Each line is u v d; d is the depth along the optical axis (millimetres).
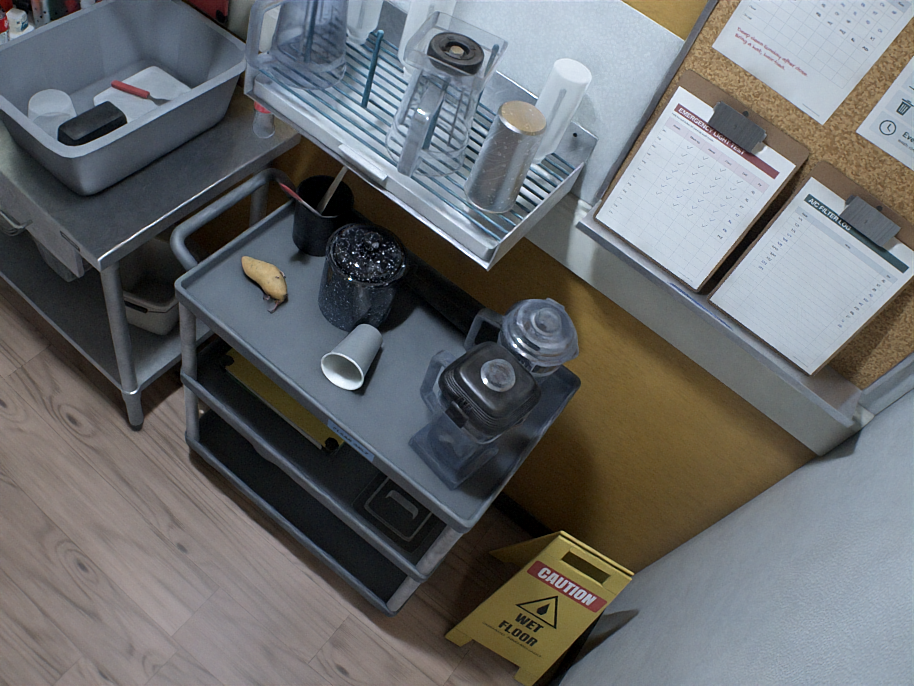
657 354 1524
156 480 2069
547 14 1209
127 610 1853
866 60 945
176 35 1663
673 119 1157
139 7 1633
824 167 1068
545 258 1552
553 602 1754
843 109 1004
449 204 1198
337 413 1402
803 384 1209
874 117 983
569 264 1496
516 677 1992
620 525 1963
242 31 1651
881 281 1097
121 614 1843
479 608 1884
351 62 1452
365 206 1799
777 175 1111
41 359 2178
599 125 1281
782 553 1253
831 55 970
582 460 1891
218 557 1994
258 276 1486
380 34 1158
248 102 1738
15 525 1892
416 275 1587
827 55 973
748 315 1246
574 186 1393
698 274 1261
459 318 1555
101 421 2122
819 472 1354
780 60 1017
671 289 1260
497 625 1893
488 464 1421
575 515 2061
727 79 1083
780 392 1366
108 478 2034
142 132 1436
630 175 1242
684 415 1581
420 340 1544
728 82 1085
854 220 1068
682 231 1240
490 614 1879
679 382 1534
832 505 1200
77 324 2013
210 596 1930
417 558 1625
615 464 1821
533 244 1549
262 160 1666
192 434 1944
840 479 1242
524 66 1298
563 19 1198
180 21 1635
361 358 1396
